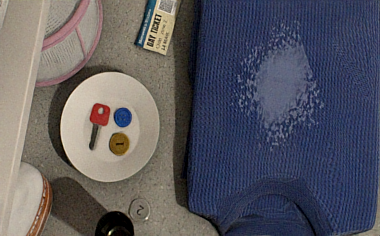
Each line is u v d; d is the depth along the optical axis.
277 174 0.810
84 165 0.812
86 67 0.859
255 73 0.815
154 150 0.813
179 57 0.866
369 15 0.833
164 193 0.828
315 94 0.818
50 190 0.798
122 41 0.868
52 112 0.845
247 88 0.813
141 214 0.820
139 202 0.823
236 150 0.806
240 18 0.820
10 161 0.441
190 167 0.808
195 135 0.813
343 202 0.805
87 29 0.799
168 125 0.846
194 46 0.839
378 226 0.828
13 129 0.446
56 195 0.823
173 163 0.836
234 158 0.805
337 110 0.815
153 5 0.876
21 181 0.703
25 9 0.464
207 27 0.821
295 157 0.812
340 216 0.806
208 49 0.819
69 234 0.814
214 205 0.805
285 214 0.819
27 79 0.453
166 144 0.841
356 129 0.813
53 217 0.817
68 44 0.783
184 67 0.863
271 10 0.823
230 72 0.815
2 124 0.446
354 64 0.819
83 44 0.802
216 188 0.802
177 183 0.831
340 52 0.819
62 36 0.744
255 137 0.811
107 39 0.867
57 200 0.822
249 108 0.812
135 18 0.875
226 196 0.805
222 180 0.803
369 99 0.815
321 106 0.817
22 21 0.462
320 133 0.814
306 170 0.810
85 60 0.852
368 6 0.836
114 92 0.840
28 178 0.720
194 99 0.820
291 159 0.812
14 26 0.461
